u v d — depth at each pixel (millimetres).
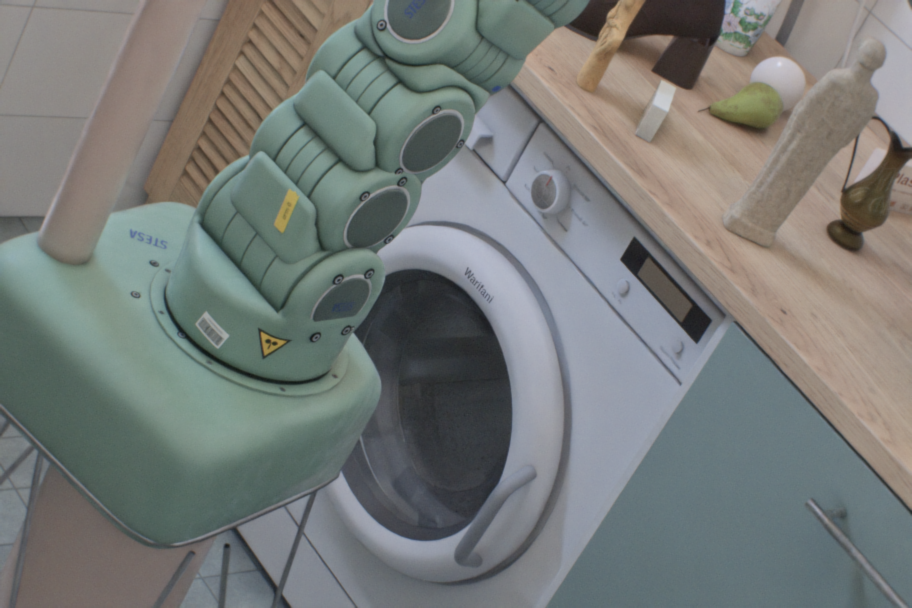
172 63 1785
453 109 1792
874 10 2898
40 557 1956
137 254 1944
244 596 2944
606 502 2444
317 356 1874
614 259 2481
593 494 2523
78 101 3333
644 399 2460
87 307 1845
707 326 2382
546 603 2518
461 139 1831
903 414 2210
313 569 2906
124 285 1895
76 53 3261
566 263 2543
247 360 1852
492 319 2572
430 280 2681
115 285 1889
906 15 2860
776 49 2916
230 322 1838
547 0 1777
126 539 1909
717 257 2306
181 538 1835
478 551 2604
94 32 3252
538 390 2529
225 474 1808
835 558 2189
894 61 2878
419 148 1793
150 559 1926
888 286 2452
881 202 2446
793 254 2402
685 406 2330
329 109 1799
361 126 1779
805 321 2279
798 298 2316
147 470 1795
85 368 1811
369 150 1778
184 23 1760
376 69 1787
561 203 2524
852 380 2218
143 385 1799
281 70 3245
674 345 2414
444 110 1783
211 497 1818
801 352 2216
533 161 2571
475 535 2543
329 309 1839
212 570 2958
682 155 2481
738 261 2322
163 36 1762
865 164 2725
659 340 2435
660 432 2358
